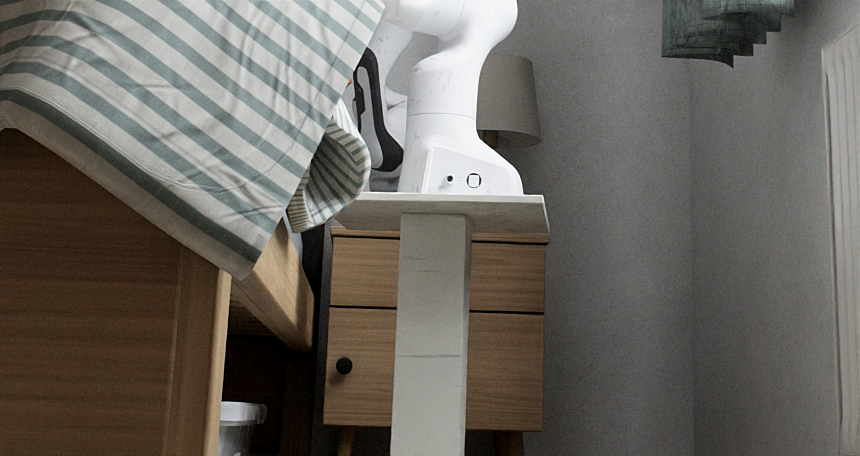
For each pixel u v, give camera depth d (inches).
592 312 121.77
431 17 85.66
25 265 37.73
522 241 107.02
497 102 116.49
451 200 77.96
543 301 106.02
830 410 85.19
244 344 113.70
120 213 38.37
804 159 92.99
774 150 100.07
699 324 119.74
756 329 102.23
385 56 103.31
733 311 108.89
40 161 38.55
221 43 38.51
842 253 73.74
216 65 38.12
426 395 79.56
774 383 97.06
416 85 85.19
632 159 126.00
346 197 67.71
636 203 124.89
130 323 37.58
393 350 103.89
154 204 35.54
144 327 37.59
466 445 117.58
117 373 37.19
